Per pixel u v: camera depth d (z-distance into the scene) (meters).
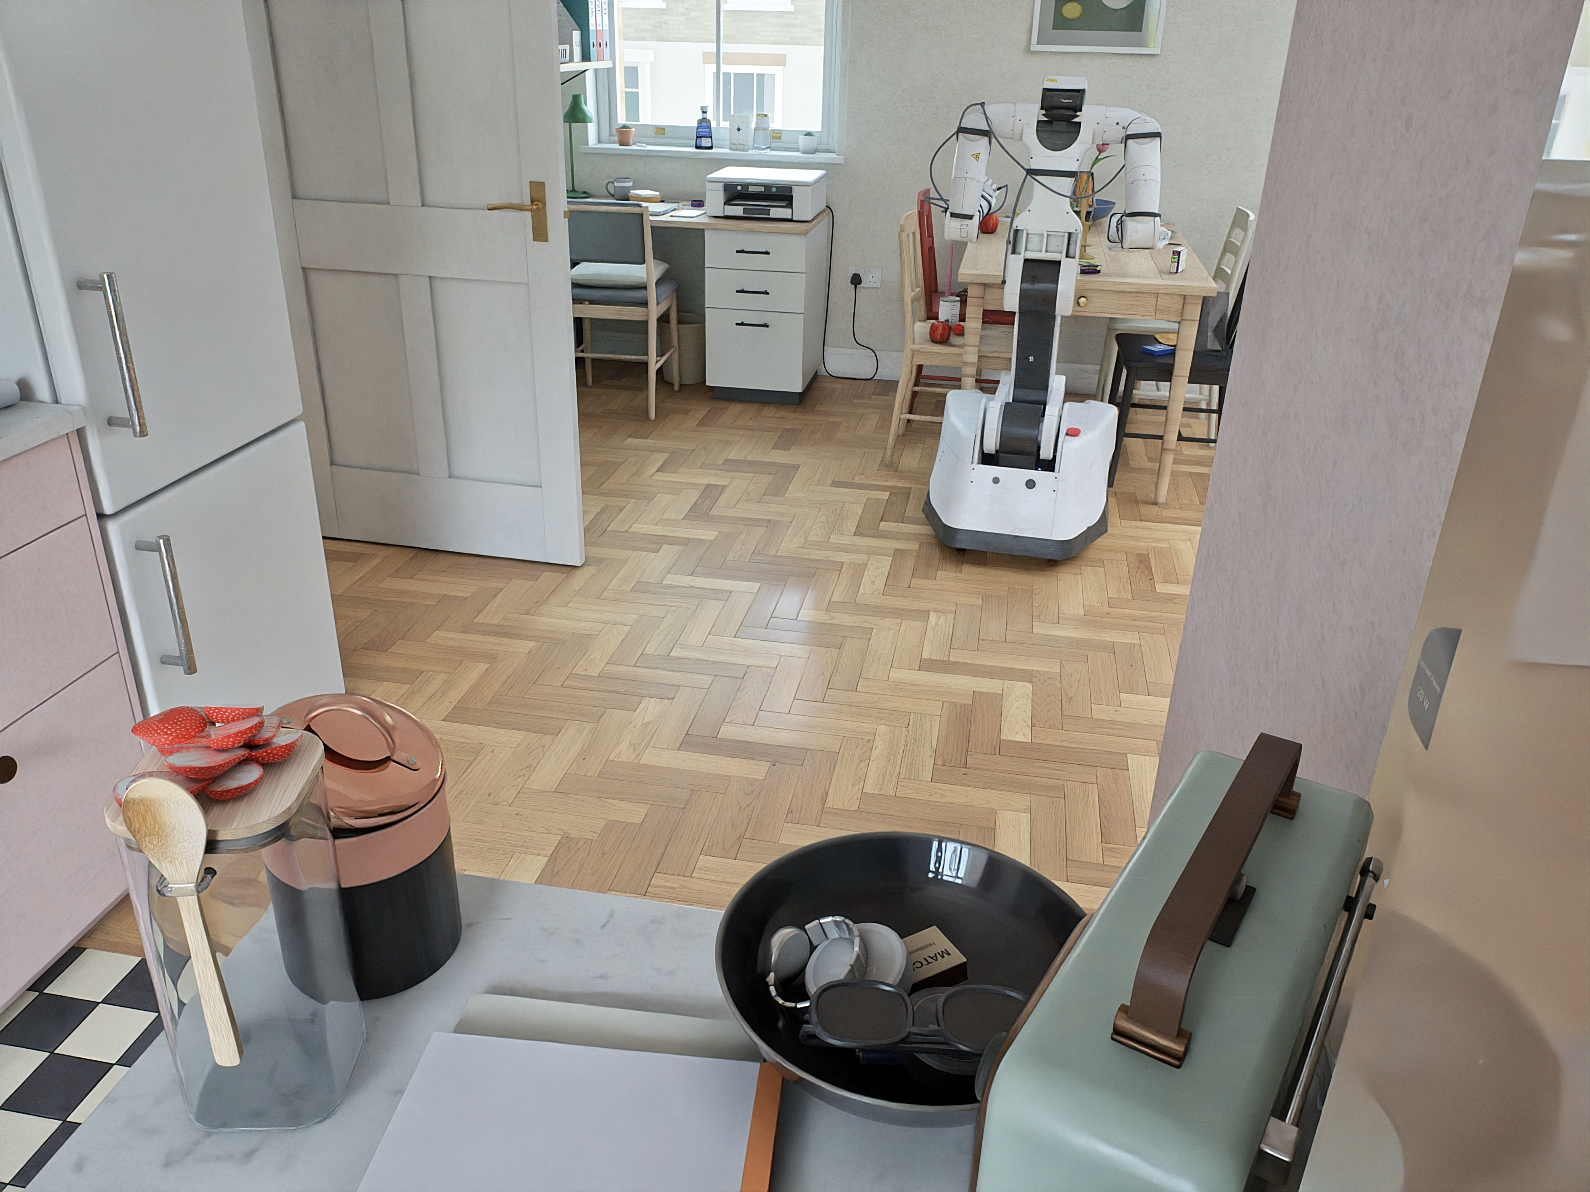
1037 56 4.882
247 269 2.289
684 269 5.512
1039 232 3.503
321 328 3.449
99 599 2.002
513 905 0.855
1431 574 0.659
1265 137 4.848
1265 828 0.611
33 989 2.000
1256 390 1.186
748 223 4.801
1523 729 0.219
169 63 2.027
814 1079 0.633
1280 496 1.043
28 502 1.834
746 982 0.737
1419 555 0.695
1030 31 4.850
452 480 3.542
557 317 3.262
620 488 4.183
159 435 2.094
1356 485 0.829
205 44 2.110
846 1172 0.663
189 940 0.606
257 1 3.091
